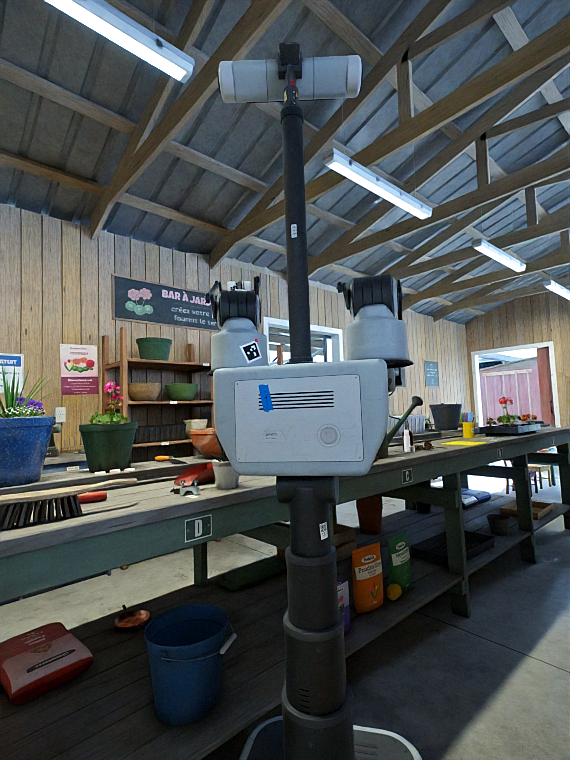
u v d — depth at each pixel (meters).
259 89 1.059
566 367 7.181
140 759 1.127
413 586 2.098
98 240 3.607
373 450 0.849
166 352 3.504
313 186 3.245
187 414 4.047
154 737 1.199
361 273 5.523
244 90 1.060
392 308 0.954
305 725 0.872
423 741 1.421
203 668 1.250
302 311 0.961
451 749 1.388
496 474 3.073
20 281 3.201
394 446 2.474
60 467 2.785
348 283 5.776
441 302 7.143
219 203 3.752
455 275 6.084
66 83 2.548
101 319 3.567
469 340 8.428
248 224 3.883
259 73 1.040
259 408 0.908
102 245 3.626
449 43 2.870
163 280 3.990
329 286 5.696
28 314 3.205
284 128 1.003
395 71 2.916
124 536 1.015
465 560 2.229
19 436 1.506
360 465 0.852
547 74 3.138
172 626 1.436
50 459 2.723
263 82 1.050
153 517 1.055
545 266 5.224
